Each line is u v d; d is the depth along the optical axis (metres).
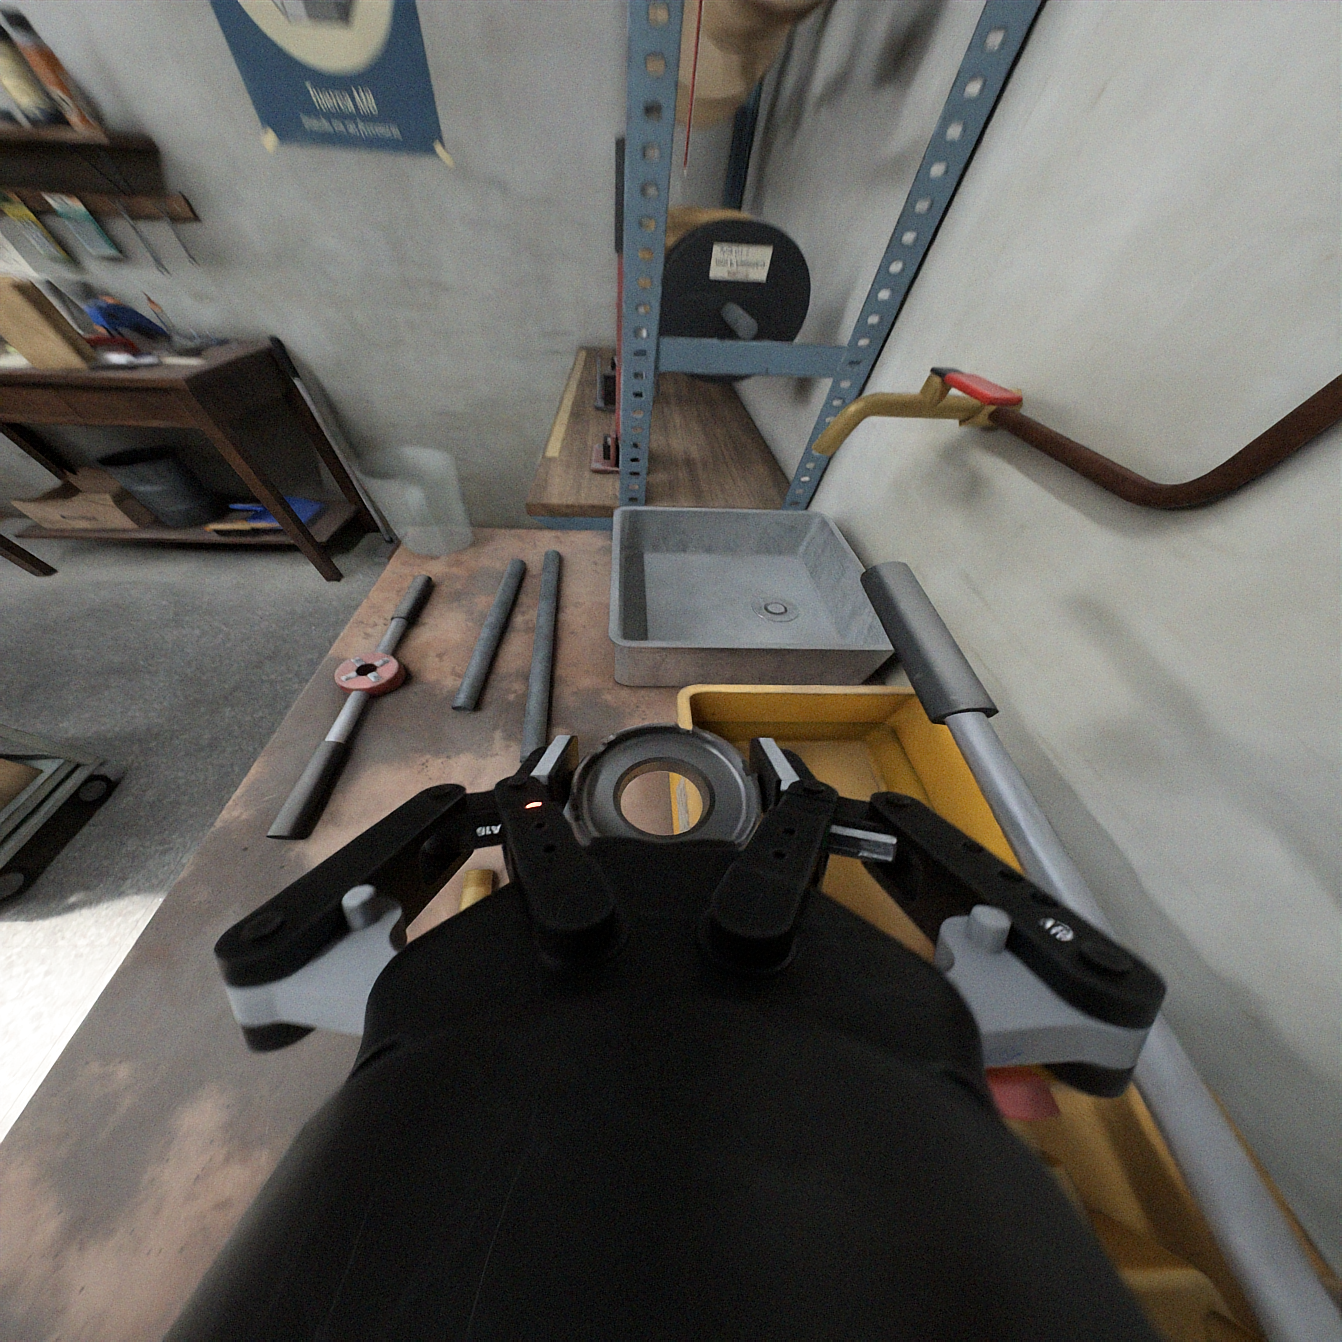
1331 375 0.194
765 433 0.954
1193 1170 0.103
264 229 1.253
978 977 0.069
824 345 0.523
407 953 0.069
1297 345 0.203
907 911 0.099
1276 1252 0.093
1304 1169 0.196
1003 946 0.073
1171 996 0.244
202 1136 0.247
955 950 0.074
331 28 0.974
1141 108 0.268
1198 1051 0.232
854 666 0.454
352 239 1.273
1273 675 0.209
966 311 0.400
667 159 0.393
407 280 1.355
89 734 1.301
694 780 0.167
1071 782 0.300
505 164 1.152
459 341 1.497
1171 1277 0.125
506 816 0.099
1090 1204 0.155
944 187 0.410
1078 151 0.305
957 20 0.420
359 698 0.444
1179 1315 0.120
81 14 0.957
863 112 0.584
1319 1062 0.193
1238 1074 0.217
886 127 0.531
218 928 0.316
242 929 0.072
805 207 0.767
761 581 0.621
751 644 0.414
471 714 0.456
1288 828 0.203
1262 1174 0.162
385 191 1.191
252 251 1.293
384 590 0.593
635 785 0.407
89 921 0.973
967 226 0.402
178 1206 0.229
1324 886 0.193
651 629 0.541
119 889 1.019
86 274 1.333
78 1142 0.243
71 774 1.077
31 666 1.472
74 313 1.416
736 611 0.572
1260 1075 0.210
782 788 0.127
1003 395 0.278
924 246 0.445
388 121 1.087
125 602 1.714
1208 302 0.235
